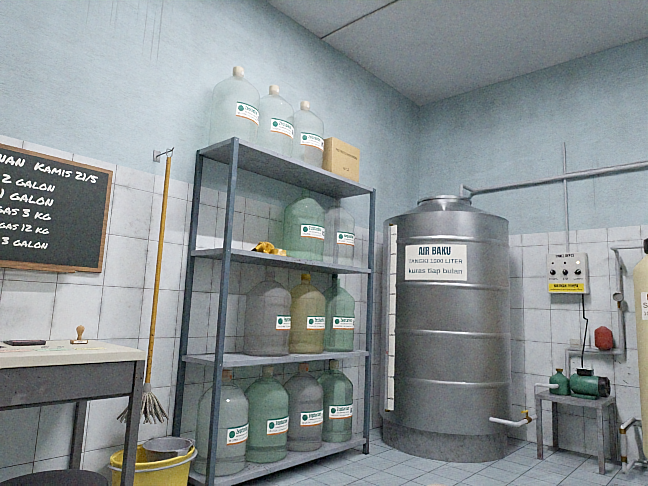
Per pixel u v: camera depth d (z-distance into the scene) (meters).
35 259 1.933
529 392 3.477
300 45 3.284
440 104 4.366
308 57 3.340
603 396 2.923
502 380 3.025
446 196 3.366
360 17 3.187
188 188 2.525
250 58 2.924
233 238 2.728
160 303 2.357
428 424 2.923
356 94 3.749
